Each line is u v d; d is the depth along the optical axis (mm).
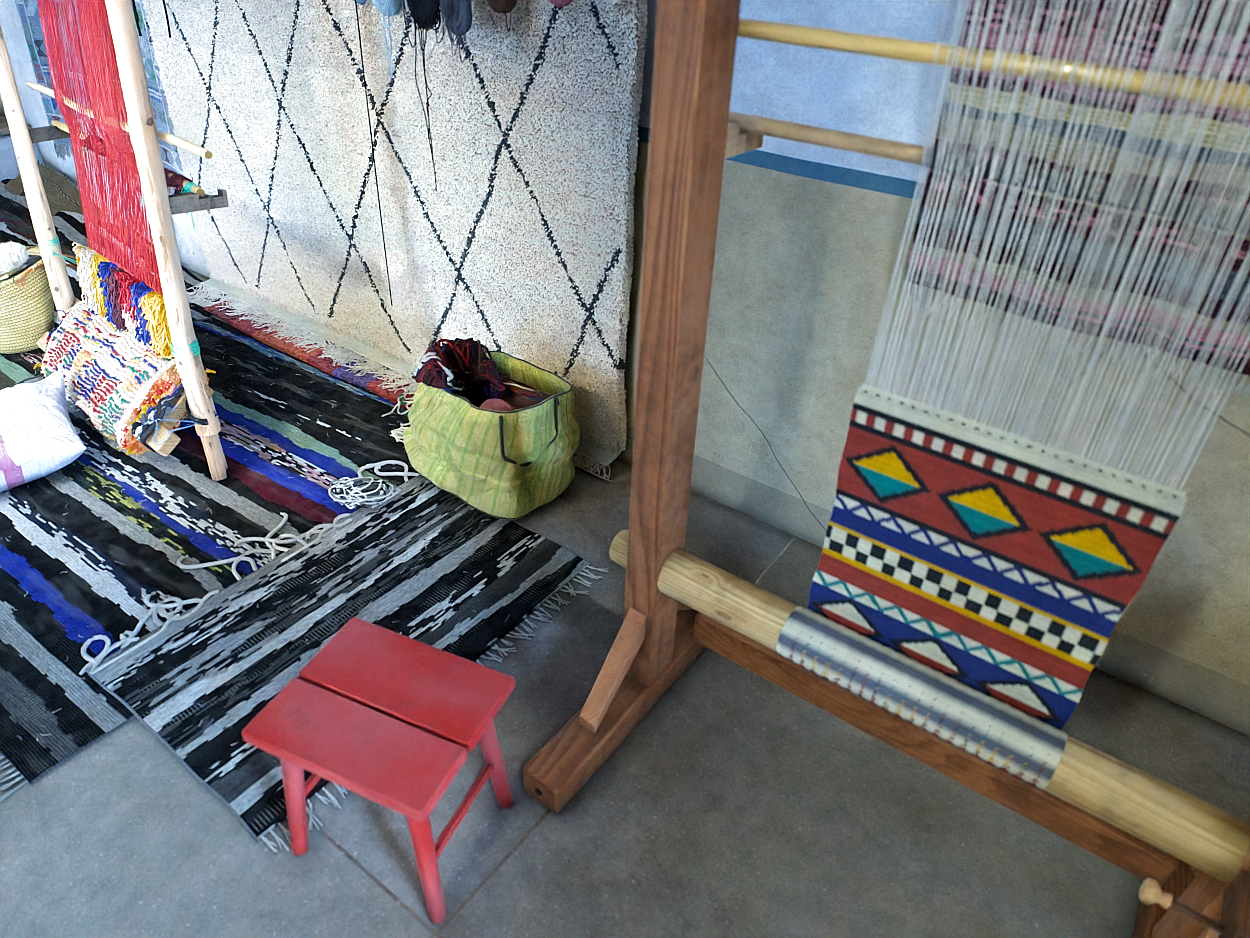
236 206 3007
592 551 2066
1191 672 1664
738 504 2224
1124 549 1009
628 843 1408
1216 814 1042
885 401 1120
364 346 2882
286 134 2624
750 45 1640
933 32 1430
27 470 2117
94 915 1253
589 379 2297
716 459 2200
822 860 1395
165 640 1735
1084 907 1335
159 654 1701
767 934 1285
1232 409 1409
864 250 1692
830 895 1343
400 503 2182
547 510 2201
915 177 1564
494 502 2092
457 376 2128
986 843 1431
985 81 1397
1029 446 1025
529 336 2358
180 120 2973
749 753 1576
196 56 2731
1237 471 1447
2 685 1614
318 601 1860
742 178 1785
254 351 2907
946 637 1234
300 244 2849
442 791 1117
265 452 2367
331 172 2568
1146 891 1003
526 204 2137
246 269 3162
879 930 1296
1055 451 1009
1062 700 1159
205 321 3103
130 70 1810
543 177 2064
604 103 1845
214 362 2824
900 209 1609
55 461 2149
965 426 1066
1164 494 951
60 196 3761
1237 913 952
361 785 1104
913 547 1199
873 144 1044
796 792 1507
